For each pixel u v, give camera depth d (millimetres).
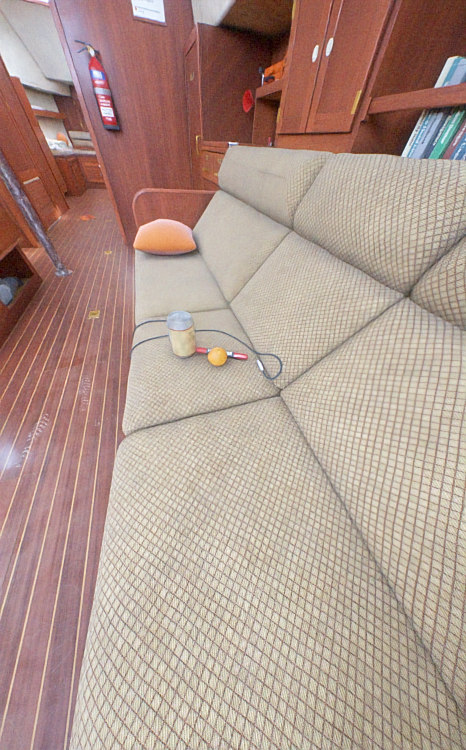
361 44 604
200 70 1264
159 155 1839
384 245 358
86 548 585
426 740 202
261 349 548
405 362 319
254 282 645
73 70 1414
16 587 527
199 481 345
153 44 1437
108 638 237
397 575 265
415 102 529
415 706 214
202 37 1183
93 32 1343
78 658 462
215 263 873
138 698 208
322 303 450
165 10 1358
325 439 367
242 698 212
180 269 918
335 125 727
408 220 326
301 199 571
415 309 341
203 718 203
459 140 496
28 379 966
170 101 1639
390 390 320
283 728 203
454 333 299
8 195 1762
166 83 1571
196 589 262
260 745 196
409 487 274
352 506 318
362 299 396
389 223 350
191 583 265
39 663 454
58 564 560
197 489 337
